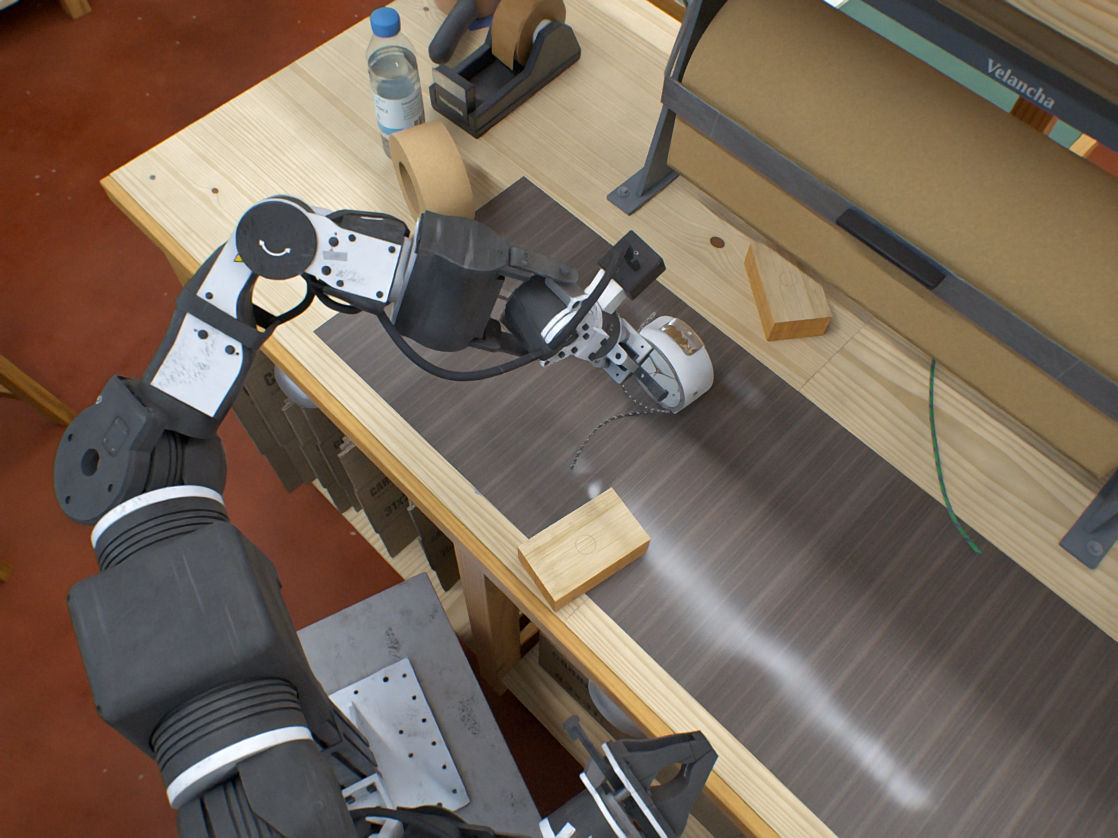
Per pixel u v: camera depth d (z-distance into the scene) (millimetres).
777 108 980
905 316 1018
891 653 960
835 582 995
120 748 1757
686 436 1074
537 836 1266
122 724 603
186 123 2504
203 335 695
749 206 1091
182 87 2566
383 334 1132
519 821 1274
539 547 965
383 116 1191
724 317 1154
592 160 1271
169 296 2240
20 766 1739
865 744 918
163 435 717
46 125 2492
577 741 1643
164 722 623
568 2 1420
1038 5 698
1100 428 919
